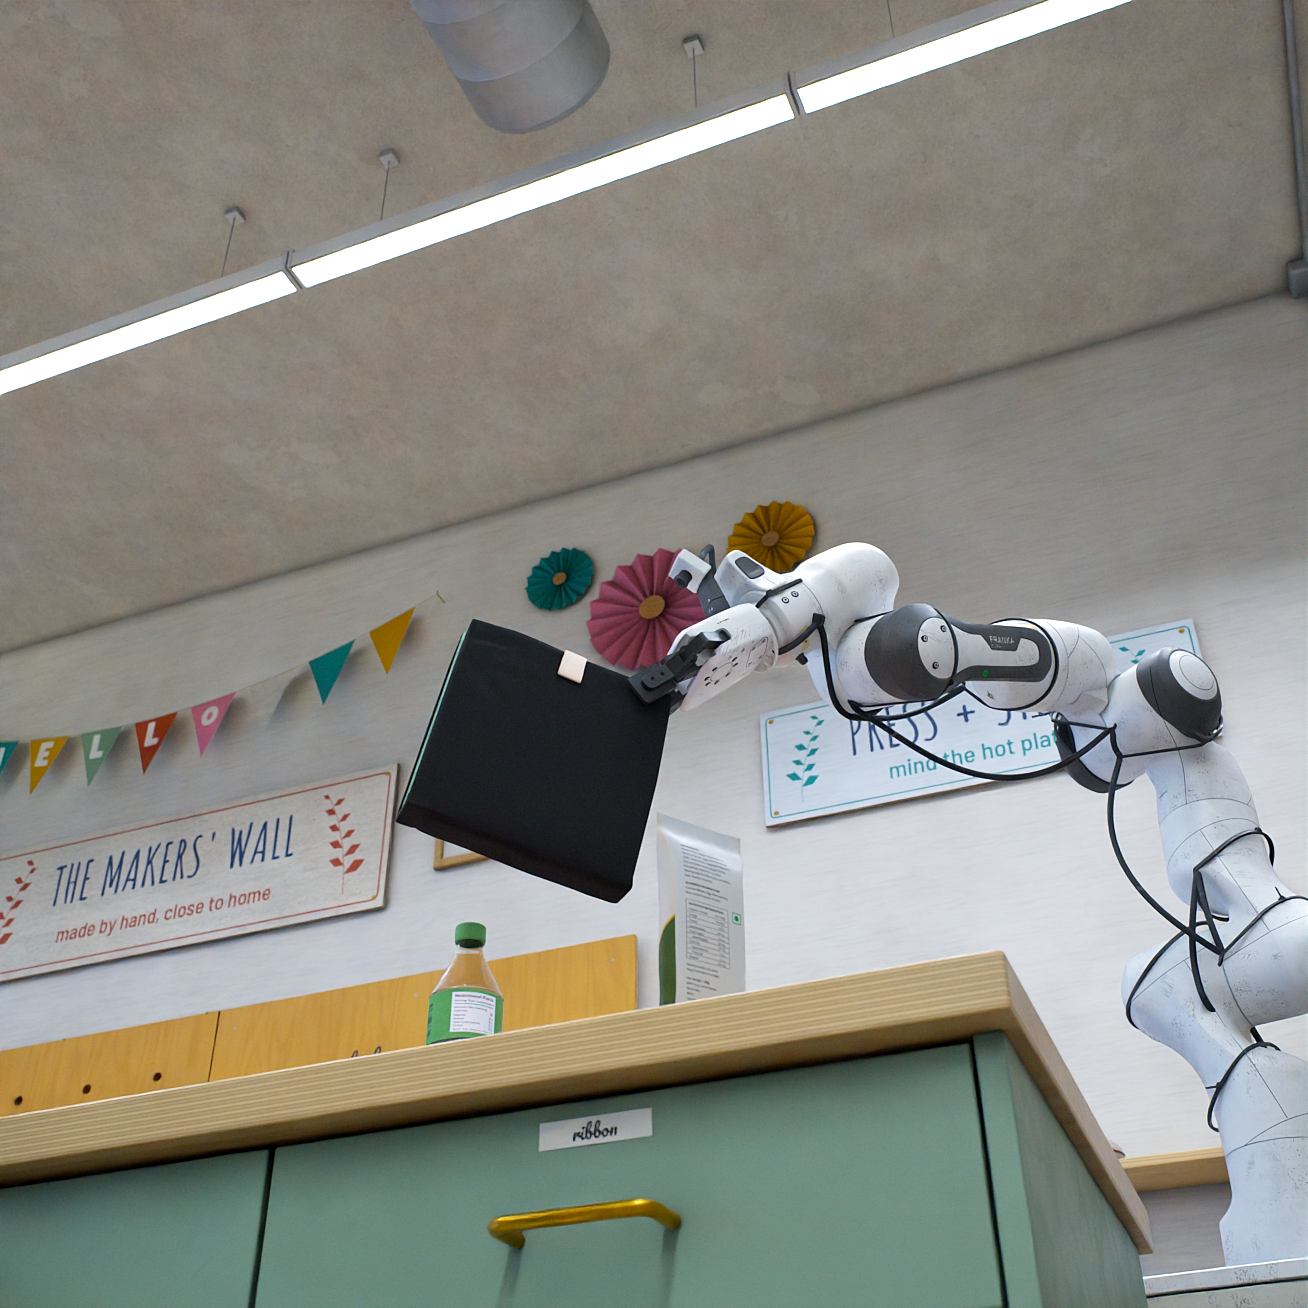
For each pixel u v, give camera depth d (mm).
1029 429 4210
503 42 3047
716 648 1534
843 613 1638
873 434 4418
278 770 4614
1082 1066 3248
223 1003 4222
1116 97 3630
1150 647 3691
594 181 3393
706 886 1096
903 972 880
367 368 4321
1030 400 4263
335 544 4962
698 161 3763
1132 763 1820
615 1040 928
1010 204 3883
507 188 3413
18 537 4911
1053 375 4279
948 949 3501
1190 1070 3161
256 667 4894
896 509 4239
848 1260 837
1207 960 1638
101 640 5266
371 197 3838
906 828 3706
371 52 3506
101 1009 4380
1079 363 4266
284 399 4417
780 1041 888
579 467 4674
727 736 4051
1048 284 4102
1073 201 3878
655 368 4336
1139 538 3889
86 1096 4160
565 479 4718
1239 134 3720
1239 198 3877
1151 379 4141
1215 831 1723
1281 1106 1530
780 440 4546
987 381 4360
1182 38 3505
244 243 3952
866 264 4037
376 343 4244
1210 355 4109
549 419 4500
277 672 4844
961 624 1621
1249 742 3489
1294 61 3532
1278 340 4050
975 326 4222
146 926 4456
